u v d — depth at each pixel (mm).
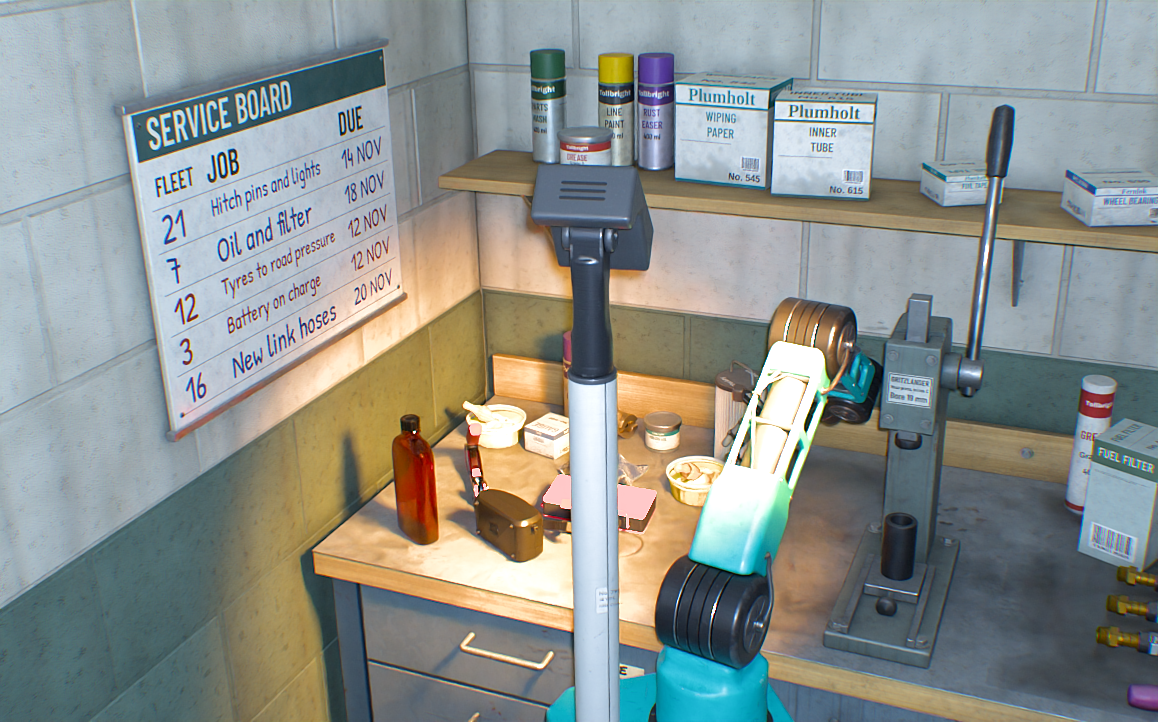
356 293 2103
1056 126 2026
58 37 1458
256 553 1958
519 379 2587
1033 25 1987
